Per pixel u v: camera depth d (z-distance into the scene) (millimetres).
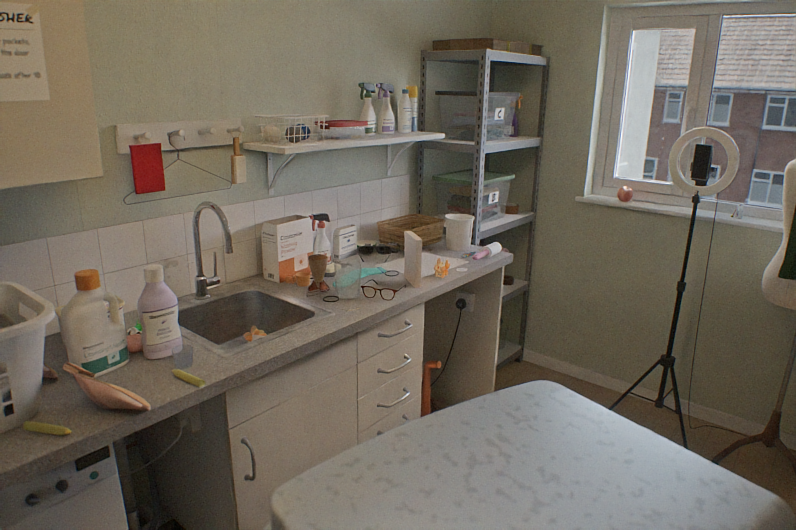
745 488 950
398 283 2172
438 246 2683
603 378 3198
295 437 1764
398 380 2144
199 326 1940
